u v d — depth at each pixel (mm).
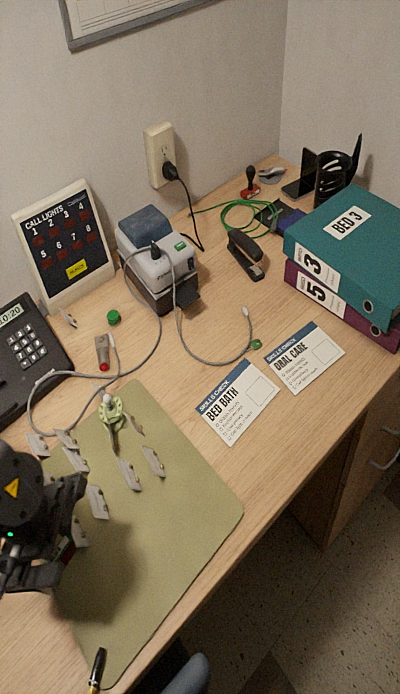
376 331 828
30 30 768
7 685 537
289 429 736
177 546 623
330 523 1194
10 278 947
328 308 904
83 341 907
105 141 963
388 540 1336
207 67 1068
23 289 980
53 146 887
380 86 1036
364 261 841
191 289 906
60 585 601
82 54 848
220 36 1055
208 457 714
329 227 920
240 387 797
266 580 1291
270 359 834
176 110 1059
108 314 928
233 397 784
